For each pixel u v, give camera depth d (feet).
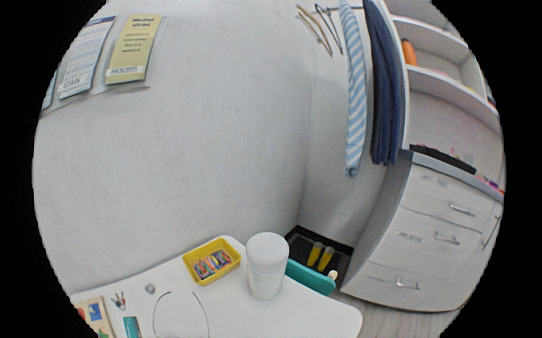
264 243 0.687
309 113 2.682
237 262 1.021
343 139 2.450
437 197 0.637
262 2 0.874
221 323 0.524
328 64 2.121
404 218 0.950
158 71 0.609
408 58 0.726
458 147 0.679
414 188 0.850
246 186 1.750
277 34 1.349
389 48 0.433
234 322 0.553
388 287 1.027
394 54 0.437
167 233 0.999
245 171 1.672
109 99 0.379
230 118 1.304
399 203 0.989
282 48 1.530
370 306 1.268
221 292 0.802
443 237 0.515
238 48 1.050
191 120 0.995
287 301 0.765
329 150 2.707
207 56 0.861
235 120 1.360
